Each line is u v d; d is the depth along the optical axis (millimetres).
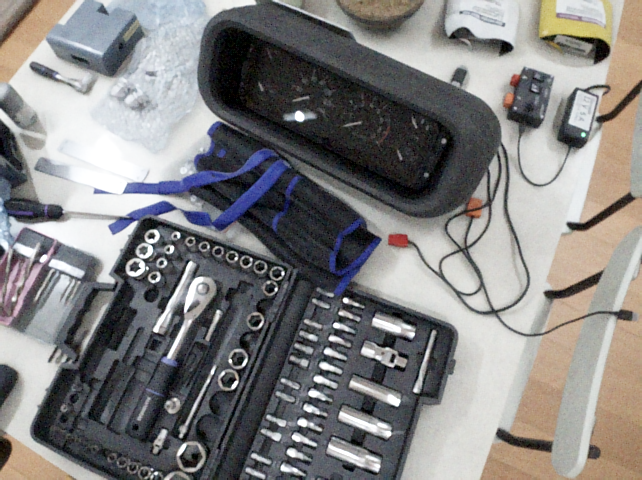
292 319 776
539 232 832
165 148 906
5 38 2212
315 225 816
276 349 760
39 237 825
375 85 678
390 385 726
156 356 748
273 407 718
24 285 799
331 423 709
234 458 706
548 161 880
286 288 756
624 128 1964
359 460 681
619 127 1966
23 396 753
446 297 795
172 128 921
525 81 906
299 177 796
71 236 847
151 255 789
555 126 905
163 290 785
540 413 1589
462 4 971
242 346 766
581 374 723
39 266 826
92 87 959
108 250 837
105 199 871
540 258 816
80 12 956
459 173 686
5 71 2139
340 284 750
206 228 847
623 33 2146
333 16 1009
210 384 732
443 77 949
